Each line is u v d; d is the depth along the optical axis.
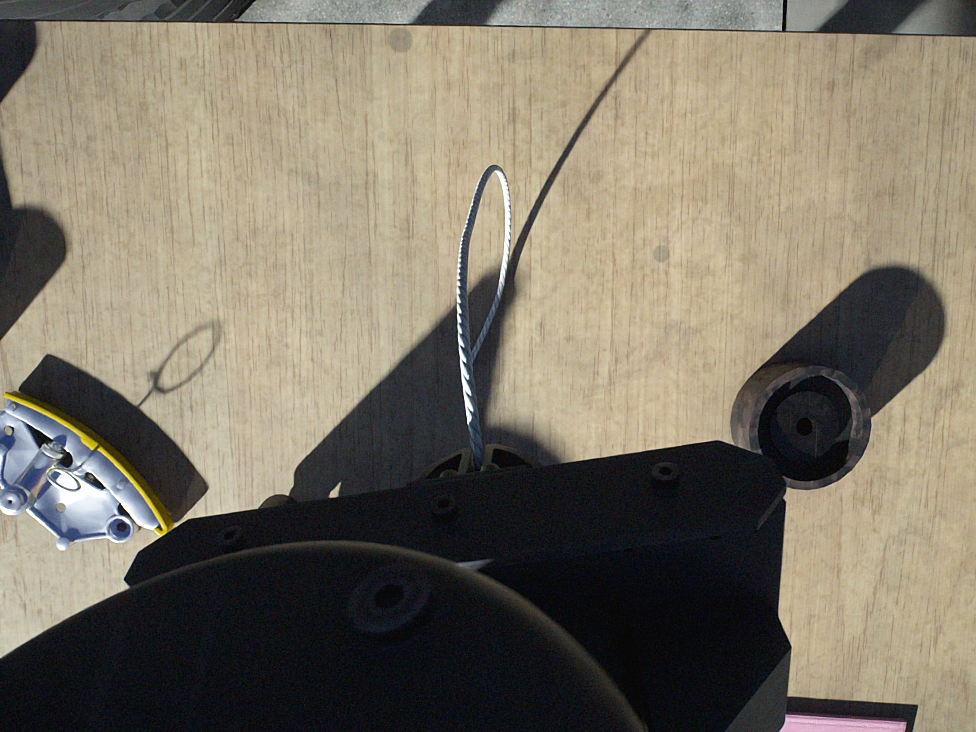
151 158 0.373
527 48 0.378
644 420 0.410
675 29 0.382
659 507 0.115
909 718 0.448
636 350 0.404
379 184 0.383
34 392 0.386
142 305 0.383
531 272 0.394
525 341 0.400
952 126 0.398
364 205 0.384
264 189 0.379
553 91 0.382
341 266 0.387
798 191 0.398
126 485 0.387
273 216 0.382
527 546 0.112
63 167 0.371
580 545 0.110
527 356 0.401
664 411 0.410
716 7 1.151
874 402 0.418
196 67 0.369
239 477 0.400
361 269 0.388
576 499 0.119
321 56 0.372
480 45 0.376
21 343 0.382
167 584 0.056
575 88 0.382
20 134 0.368
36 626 0.404
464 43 0.376
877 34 0.389
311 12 1.113
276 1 1.107
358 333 0.393
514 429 0.406
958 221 0.406
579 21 1.140
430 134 0.381
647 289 0.400
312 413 0.397
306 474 0.402
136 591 0.056
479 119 0.381
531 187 0.388
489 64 0.378
